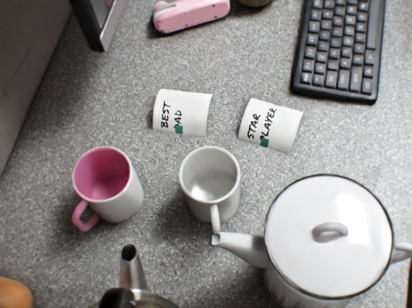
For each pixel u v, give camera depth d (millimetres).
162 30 891
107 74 880
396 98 833
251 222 762
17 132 843
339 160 794
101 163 756
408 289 777
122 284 643
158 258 747
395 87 841
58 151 825
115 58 892
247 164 800
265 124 801
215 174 782
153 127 829
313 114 829
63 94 868
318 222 556
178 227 764
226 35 900
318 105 835
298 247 548
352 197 570
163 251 751
